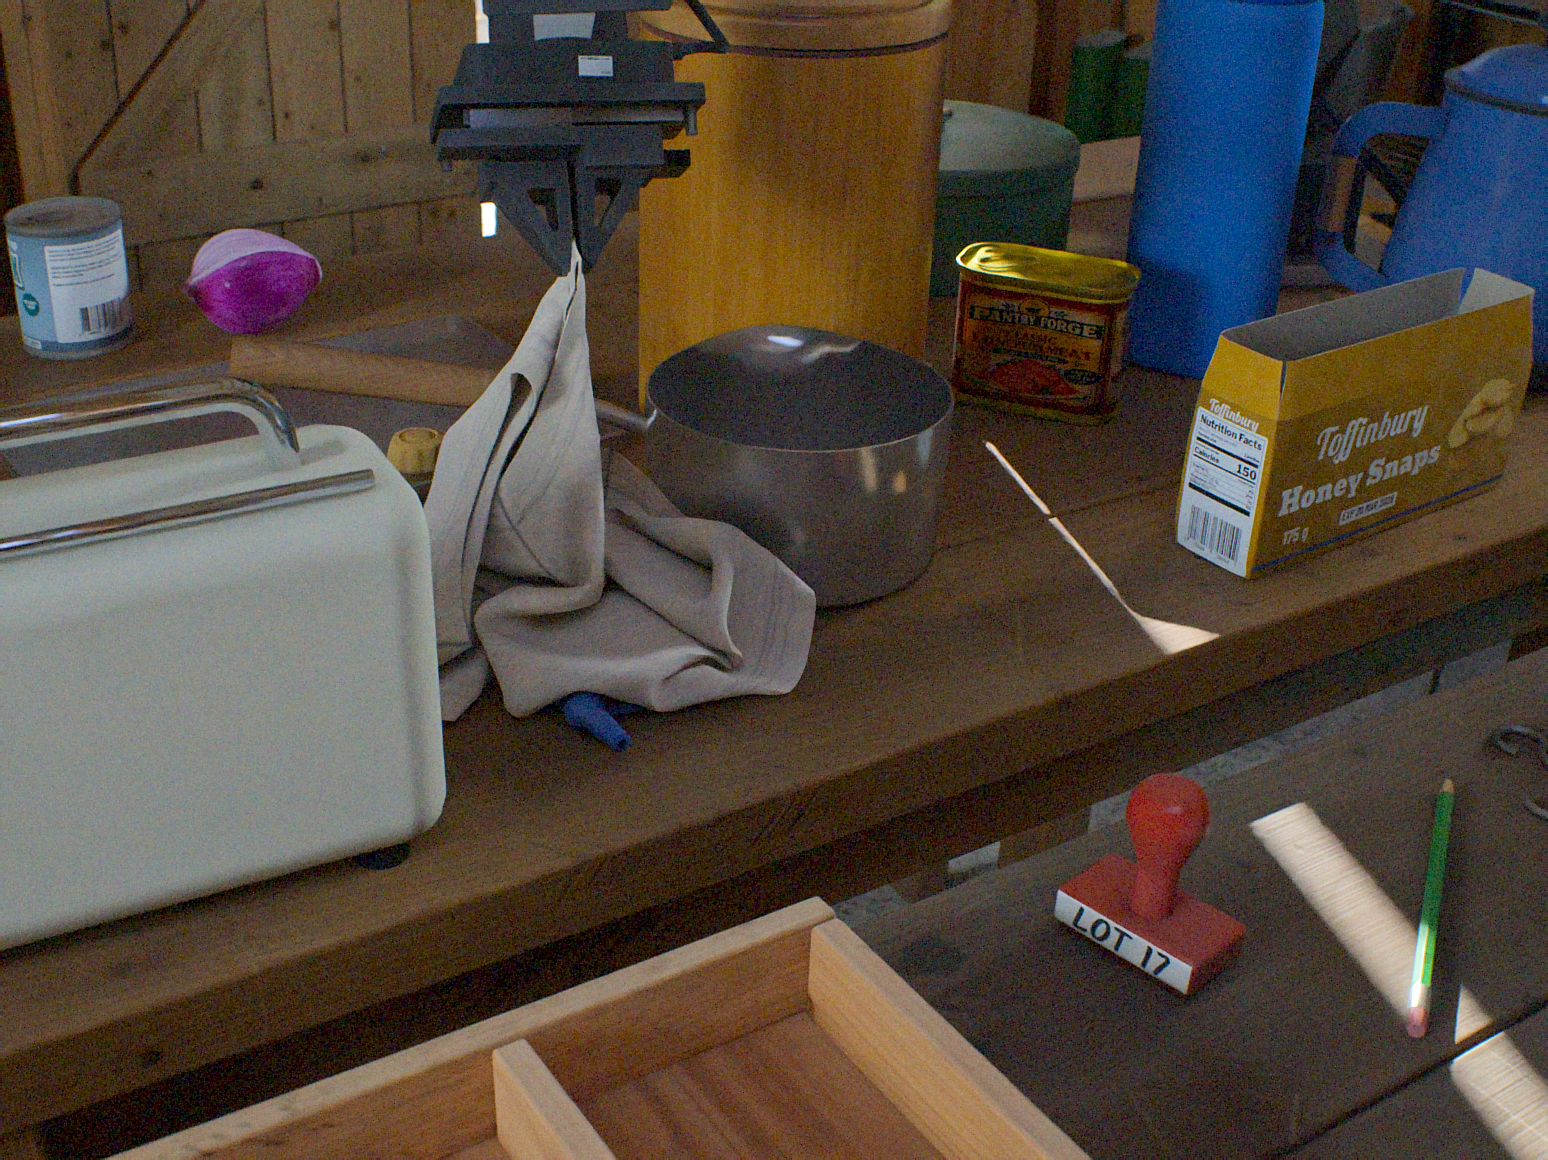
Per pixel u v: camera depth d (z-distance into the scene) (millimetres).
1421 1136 610
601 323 1166
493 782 723
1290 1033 654
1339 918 713
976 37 3899
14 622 546
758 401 937
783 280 934
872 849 873
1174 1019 659
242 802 613
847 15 881
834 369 929
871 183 919
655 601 785
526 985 787
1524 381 966
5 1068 582
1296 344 917
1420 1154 603
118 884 604
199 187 3122
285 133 3183
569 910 690
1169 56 1044
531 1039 575
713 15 879
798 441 949
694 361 907
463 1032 570
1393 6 2914
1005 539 922
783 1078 615
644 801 716
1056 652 826
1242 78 1024
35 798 574
